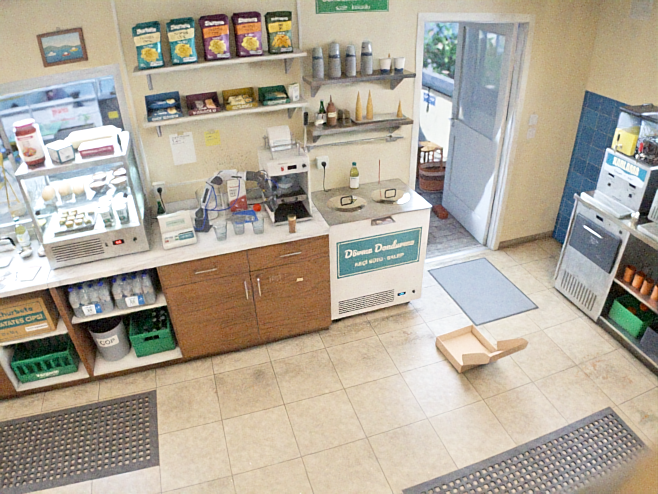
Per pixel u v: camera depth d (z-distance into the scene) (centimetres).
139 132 273.5
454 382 293.6
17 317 256.0
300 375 303.5
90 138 243.8
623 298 319.0
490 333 331.5
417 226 316.2
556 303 357.3
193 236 271.5
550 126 372.4
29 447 252.2
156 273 310.5
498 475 234.2
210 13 251.5
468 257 417.9
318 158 318.9
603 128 355.0
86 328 296.3
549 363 303.0
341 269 314.9
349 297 330.7
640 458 42.3
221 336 304.5
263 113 293.8
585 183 388.1
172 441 259.8
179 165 294.1
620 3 306.9
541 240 440.1
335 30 279.2
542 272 394.3
